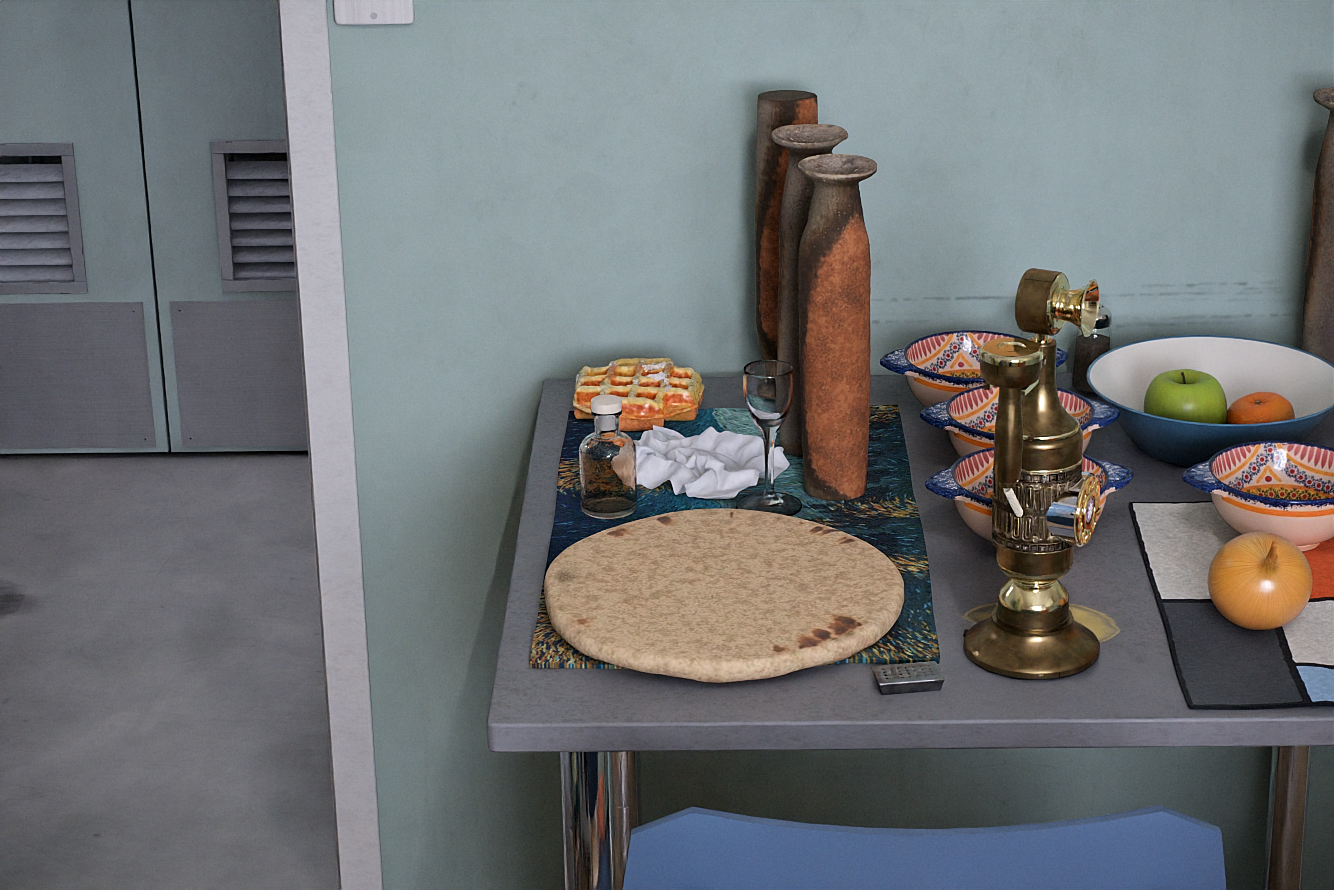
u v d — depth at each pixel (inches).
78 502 173.95
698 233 108.42
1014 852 70.14
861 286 94.35
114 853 133.73
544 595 90.35
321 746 143.45
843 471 96.67
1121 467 93.71
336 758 116.82
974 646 85.59
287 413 179.17
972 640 85.92
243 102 171.66
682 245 108.61
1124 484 92.62
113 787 139.80
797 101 101.59
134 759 142.50
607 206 108.08
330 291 109.20
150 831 135.63
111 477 177.65
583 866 86.44
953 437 98.10
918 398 103.55
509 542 113.41
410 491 112.65
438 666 115.53
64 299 176.60
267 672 151.46
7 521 171.36
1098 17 105.01
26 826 136.31
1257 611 85.21
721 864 71.16
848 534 92.36
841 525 95.10
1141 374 104.30
